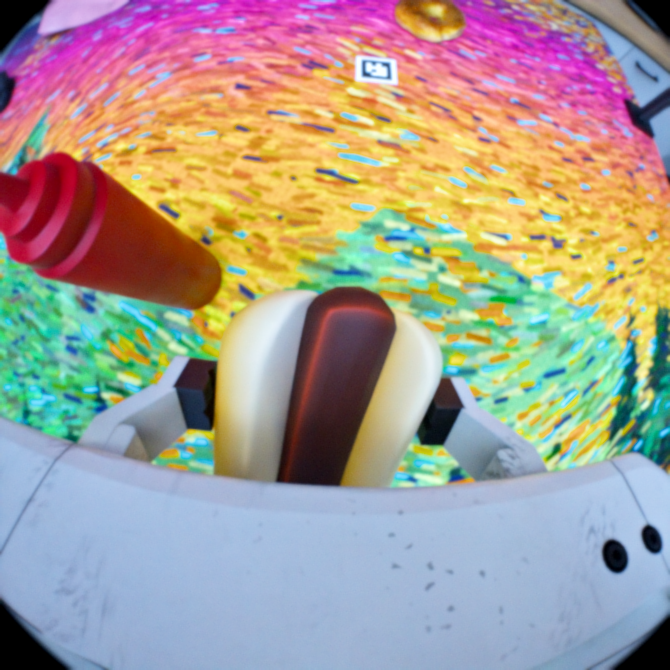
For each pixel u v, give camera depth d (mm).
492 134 264
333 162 254
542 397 254
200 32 256
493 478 67
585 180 268
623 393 259
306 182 252
